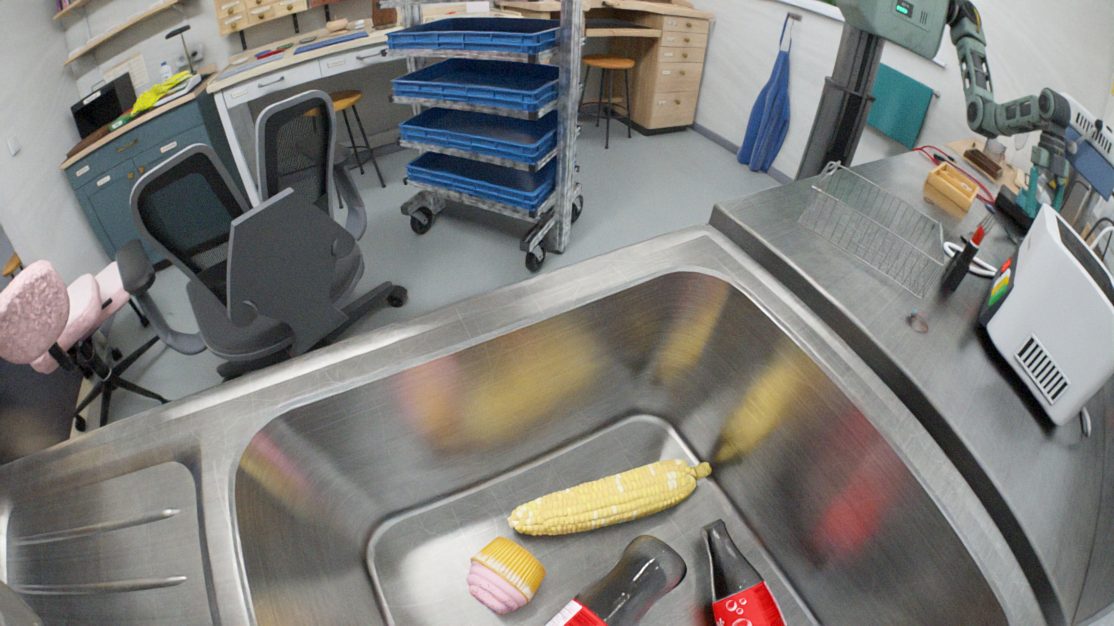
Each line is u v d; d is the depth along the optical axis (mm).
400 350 254
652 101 2496
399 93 1365
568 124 1341
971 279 312
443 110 1673
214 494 172
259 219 660
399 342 259
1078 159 254
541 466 401
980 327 257
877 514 203
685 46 2277
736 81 2325
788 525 290
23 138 698
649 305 328
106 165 1184
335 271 1076
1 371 1029
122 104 1231
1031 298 181
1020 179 664
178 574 136
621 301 307
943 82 1109
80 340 870
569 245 1797
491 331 267
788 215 375
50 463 148
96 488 156
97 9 915
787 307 281
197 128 1392
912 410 228
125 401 1113
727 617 249
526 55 1065
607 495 335
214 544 151
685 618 282
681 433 418
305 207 737
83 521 134
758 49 2056
